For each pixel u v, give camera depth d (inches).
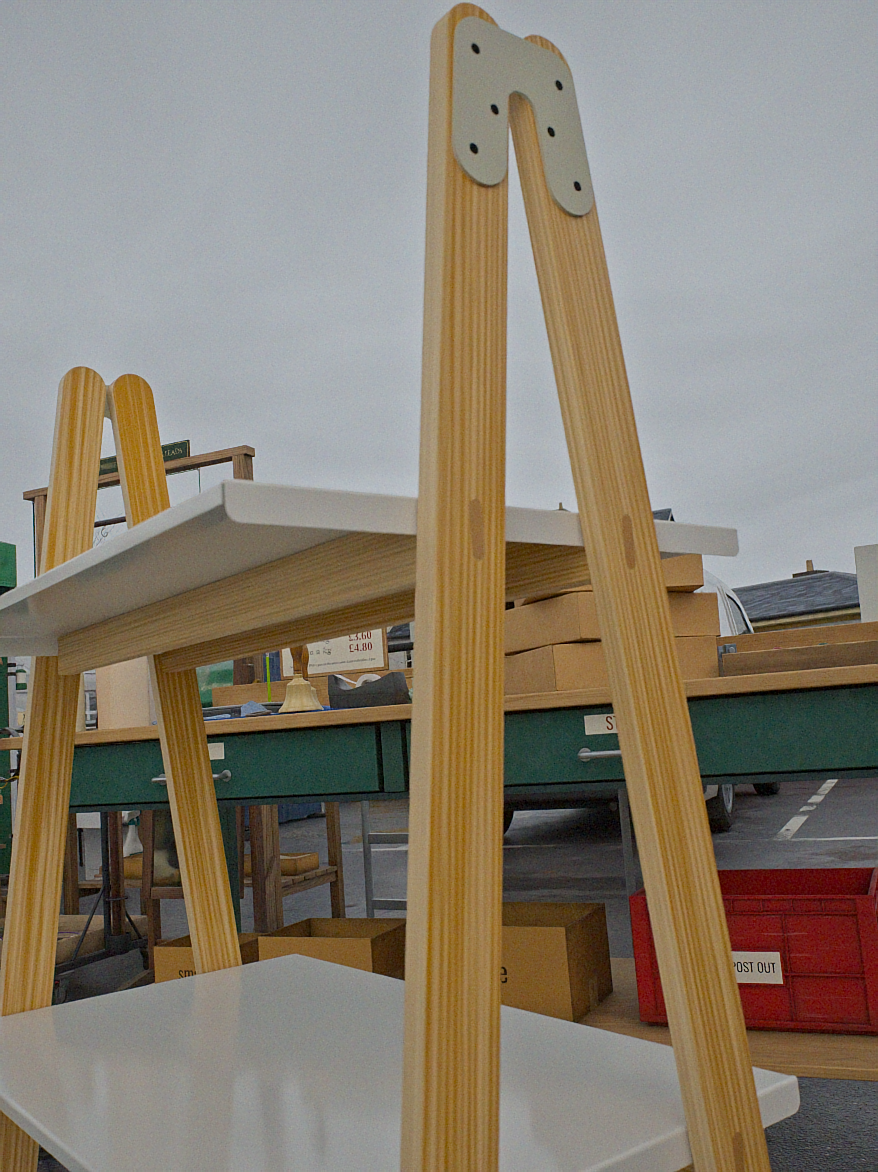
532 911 83.53
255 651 43.43
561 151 28.35
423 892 22.43
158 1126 30.02
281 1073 34.03
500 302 26.24
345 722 72.52
